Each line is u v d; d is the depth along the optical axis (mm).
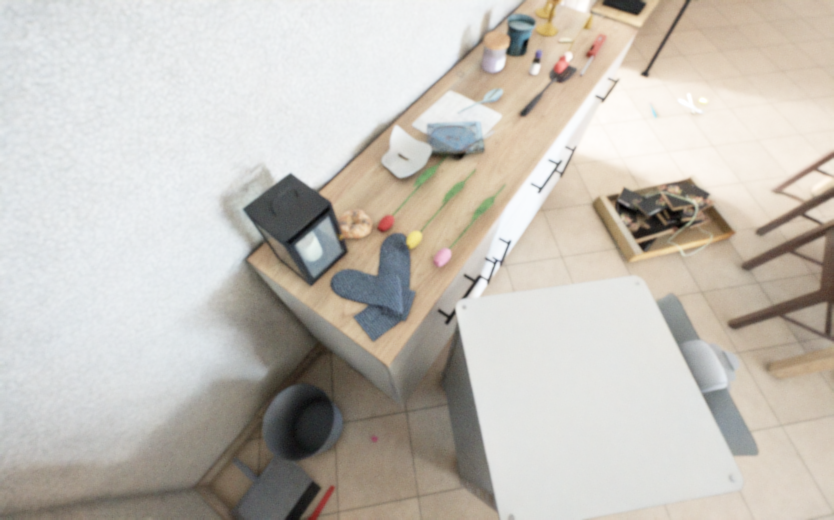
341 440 1456
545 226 1955
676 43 2771
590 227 1950
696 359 727
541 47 1330
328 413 1500
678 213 1853
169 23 523
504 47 1180
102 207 576
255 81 683
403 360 893
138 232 647
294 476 1393
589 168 2156
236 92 663
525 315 787
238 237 856
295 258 745
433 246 916
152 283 726
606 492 628
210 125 654
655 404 697
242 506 1348
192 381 994
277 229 698
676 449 660
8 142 448
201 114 630
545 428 678
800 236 1567
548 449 661
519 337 763
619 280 827
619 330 769
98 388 749
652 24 2900
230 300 950
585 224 1959
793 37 2798
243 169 766
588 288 817
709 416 686
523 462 651
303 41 724
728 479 636
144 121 562
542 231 1939
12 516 726
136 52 508
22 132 454
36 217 511
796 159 2179
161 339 822
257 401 1386
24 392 626
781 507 1337
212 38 581
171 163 631
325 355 1622
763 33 2827
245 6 598
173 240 714
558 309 793
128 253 651
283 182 756
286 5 656
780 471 1392
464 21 1196
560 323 778
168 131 599
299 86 774
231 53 618
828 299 1305
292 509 1339
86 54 466
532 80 1237
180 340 874
